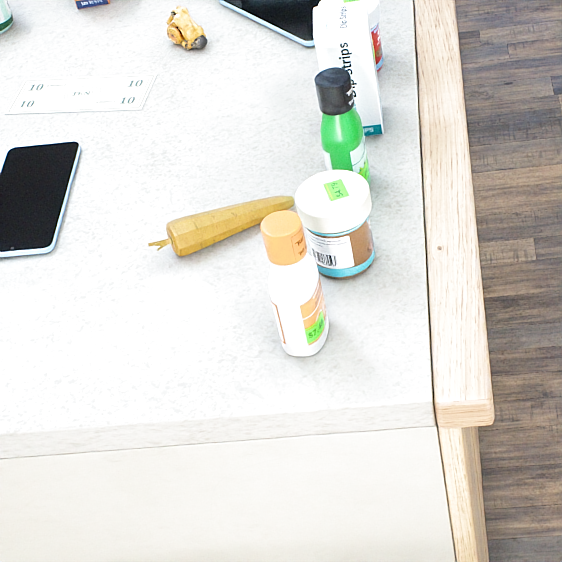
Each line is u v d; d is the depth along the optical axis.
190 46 1.395
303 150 1.231
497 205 2.514
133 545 1.115
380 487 1.043
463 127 1.215
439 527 1.076
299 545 1.103
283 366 1.021
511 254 2.402
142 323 1.088
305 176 1.201
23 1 1.556
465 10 3.064
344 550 1.105
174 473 1.044
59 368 1.064
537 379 2.162
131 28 1.462
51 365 1.069
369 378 0.996
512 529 1.948
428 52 1.319
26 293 1.144
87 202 1.229
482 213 2.504
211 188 1.212
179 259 1.142
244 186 1.205
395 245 1.106
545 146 2.625
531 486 2.001
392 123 1.239
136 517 1.087
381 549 1.101
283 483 1.046
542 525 1.944
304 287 0.980
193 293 1.105
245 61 1.368
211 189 1.211
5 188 1.254
